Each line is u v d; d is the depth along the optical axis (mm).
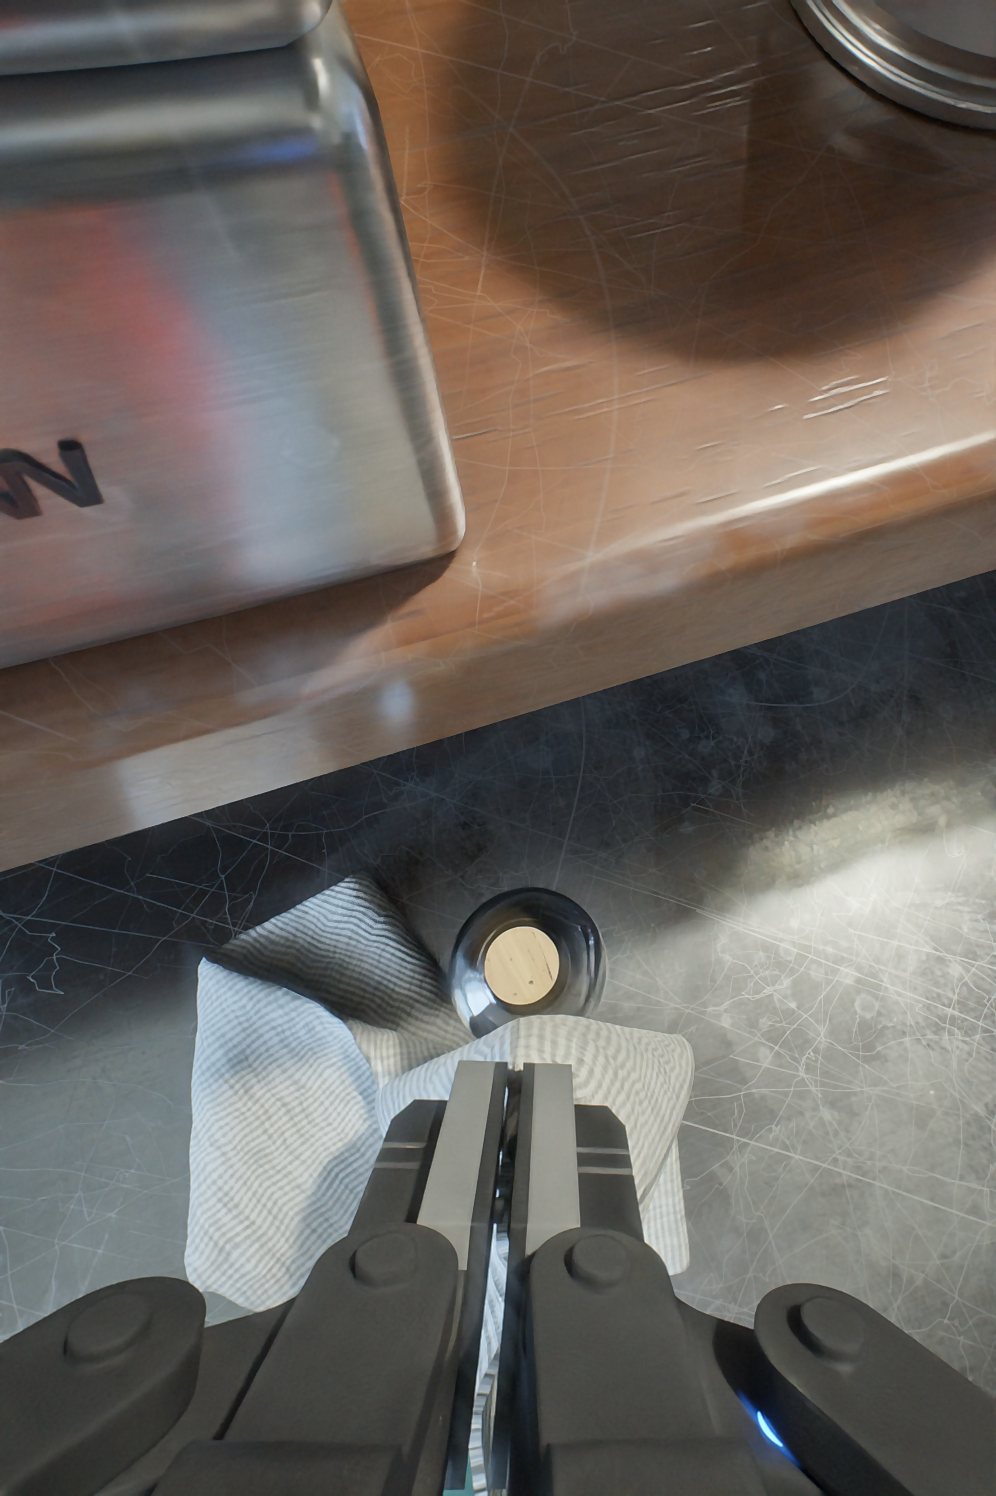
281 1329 67
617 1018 266
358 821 280
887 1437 62
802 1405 65
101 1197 246
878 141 136
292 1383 62
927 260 130
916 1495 58
